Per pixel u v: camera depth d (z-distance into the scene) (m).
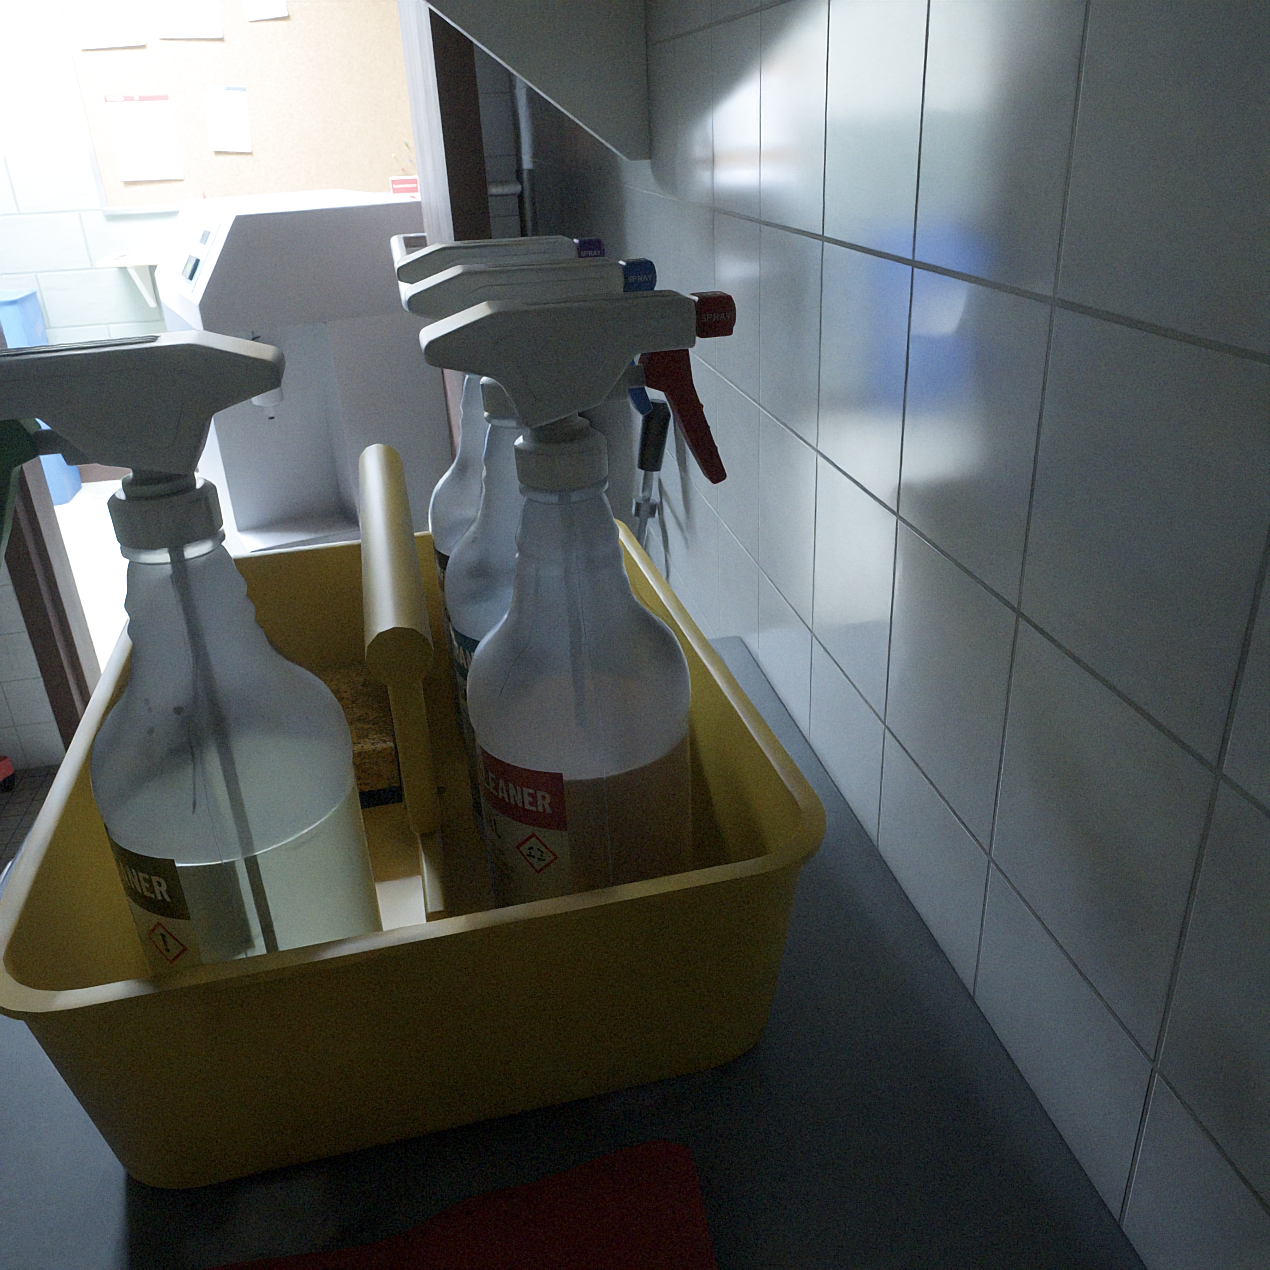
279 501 2.459
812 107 0.527
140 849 0.360
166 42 3.814
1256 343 0.260
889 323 0.468
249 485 2.414
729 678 0.501
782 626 0.685
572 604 0.390
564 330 0.357
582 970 0.383
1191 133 0.273
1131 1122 0.355
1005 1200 0.378
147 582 0.345
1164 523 0.302
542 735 0.389
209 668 0.355
